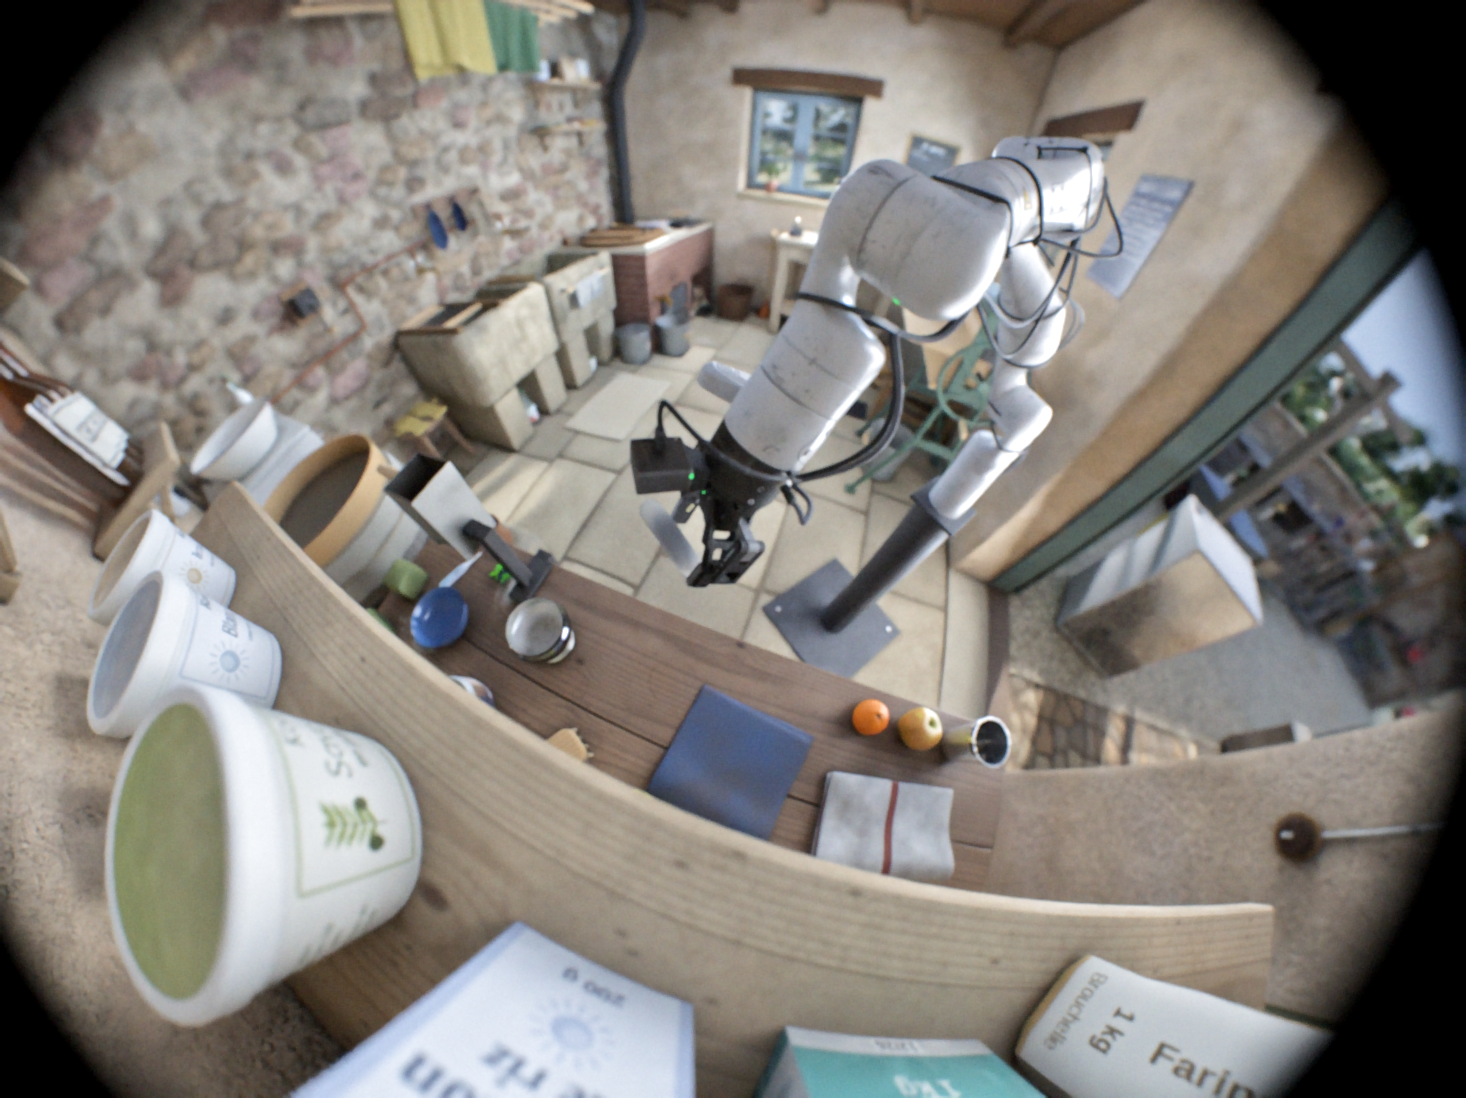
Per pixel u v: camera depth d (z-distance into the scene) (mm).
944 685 1306
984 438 559
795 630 1437
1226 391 394
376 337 1304
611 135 1841
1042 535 1177
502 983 66
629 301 2246
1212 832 198
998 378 447
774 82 1370
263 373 857
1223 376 390
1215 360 385
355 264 1015
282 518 622
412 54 375
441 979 83
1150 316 513
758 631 1449
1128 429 685
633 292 2172
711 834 128
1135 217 469
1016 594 1507
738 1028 82
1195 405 494
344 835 77
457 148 1068
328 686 148
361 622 170
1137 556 1039
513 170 1439
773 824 439
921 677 1331
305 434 808
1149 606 933
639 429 2078
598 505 1786
